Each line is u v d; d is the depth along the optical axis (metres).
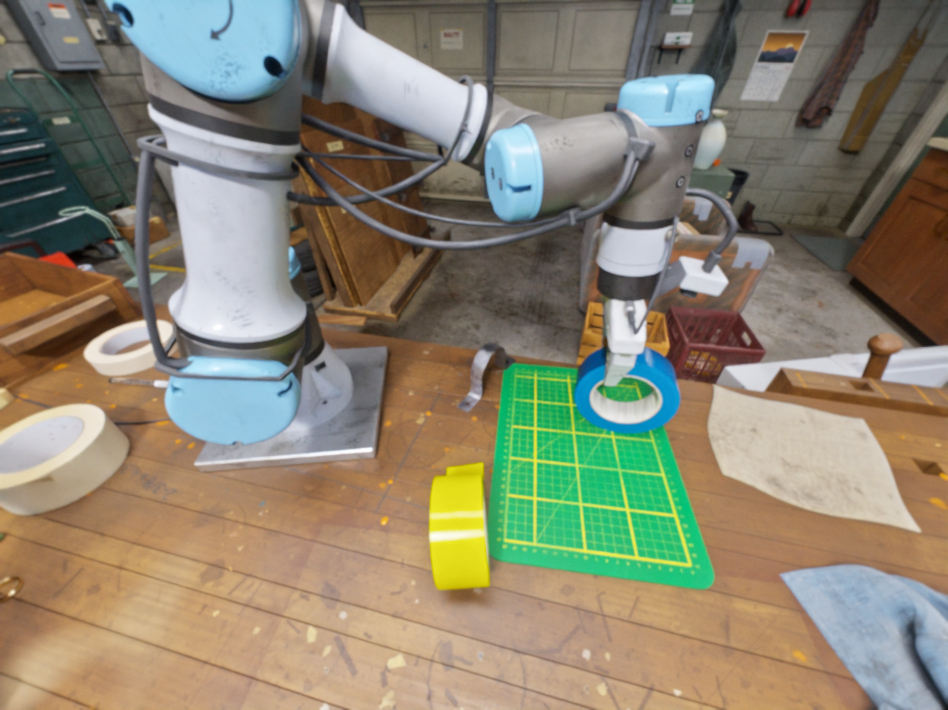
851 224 3.300
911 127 2.882
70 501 0.404
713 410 0.511
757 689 0.288
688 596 0.337
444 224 3.527
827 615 0.325
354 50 0.266
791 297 2.481
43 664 0.299
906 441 0.473
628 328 0.339
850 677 0.294
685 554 0.362
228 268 0.239
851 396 0.543
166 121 0.190
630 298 0.347
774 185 3.395
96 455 0.413
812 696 0.285
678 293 1.854
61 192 2.527
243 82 0.175
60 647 0.307
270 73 0.181
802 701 0.283
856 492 0.416
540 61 3.195
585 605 0.331
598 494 0.411
